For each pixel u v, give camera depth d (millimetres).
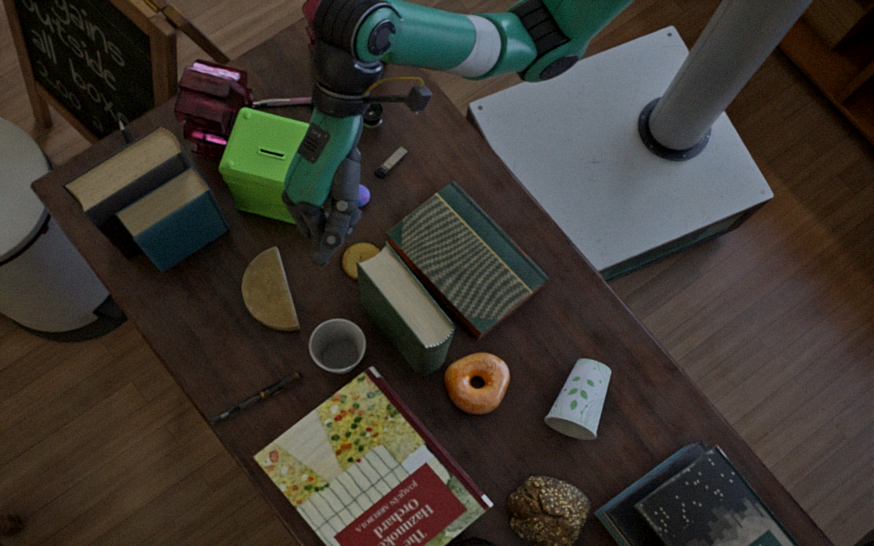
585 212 2152
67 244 1945
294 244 1624
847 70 2512
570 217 2147
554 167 2176
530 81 1397
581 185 2168
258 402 1555
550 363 1595
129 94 1923
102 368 2309
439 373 1581
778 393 2377
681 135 2107
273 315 1562
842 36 2454
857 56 2524
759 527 1394
